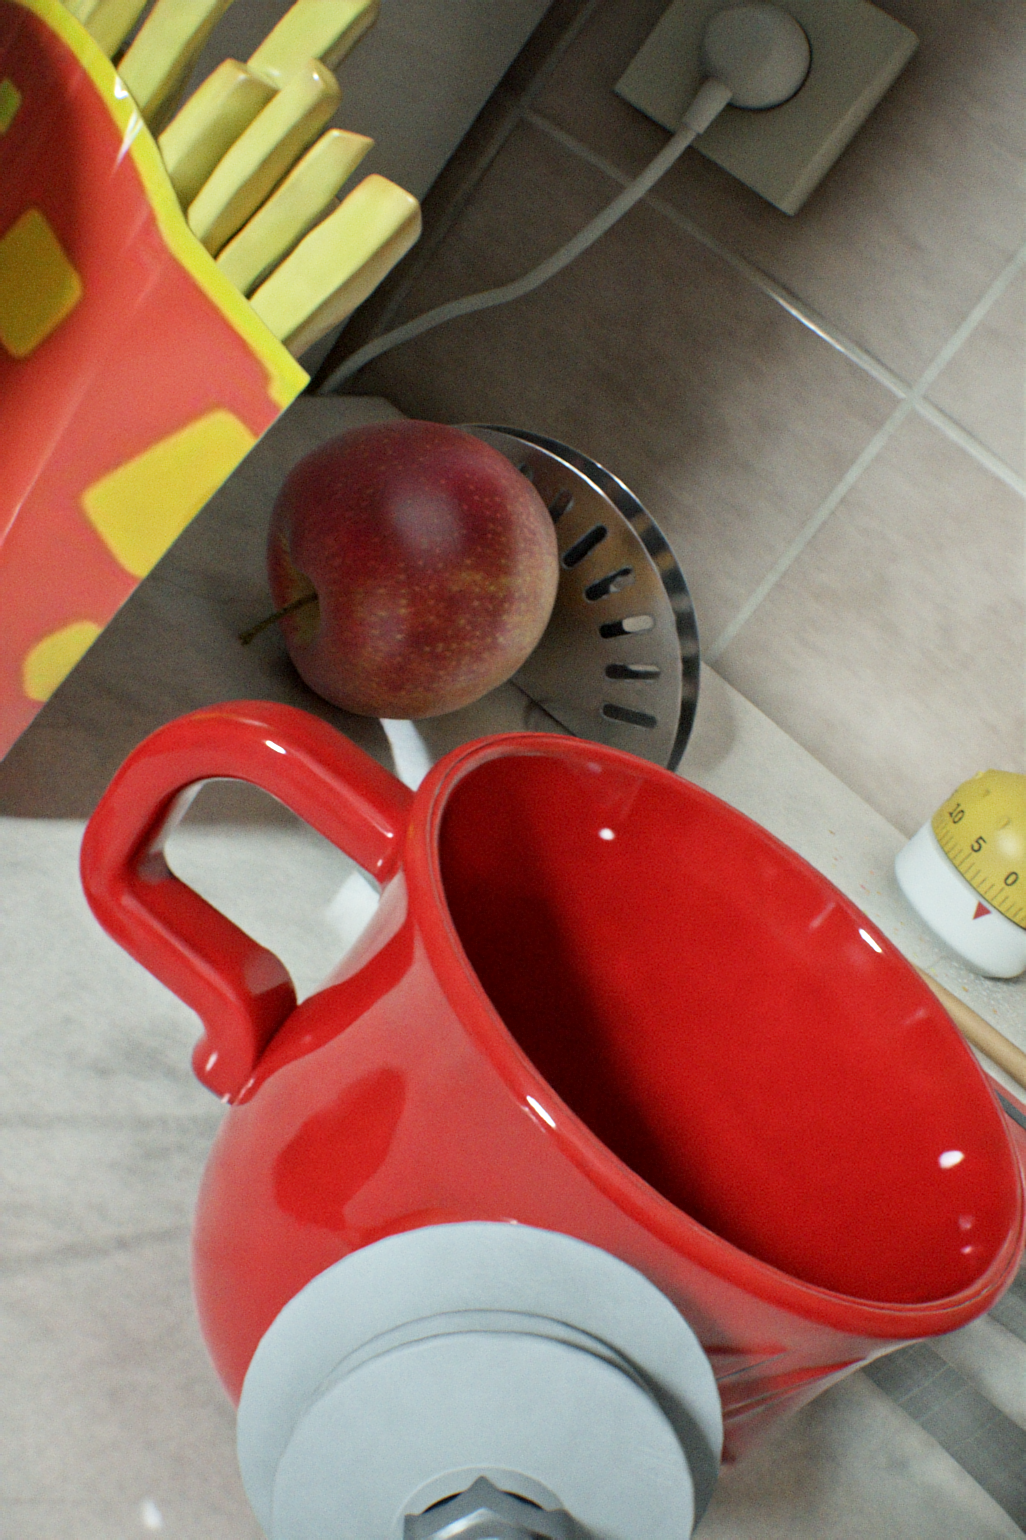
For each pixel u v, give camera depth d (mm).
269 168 172
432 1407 105
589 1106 236
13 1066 213
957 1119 193
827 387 519
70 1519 161
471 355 571
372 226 175
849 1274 188
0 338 192
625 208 492
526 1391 106
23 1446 165
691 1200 227
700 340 533
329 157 171
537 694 428
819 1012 213
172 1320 195
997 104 465
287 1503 106
